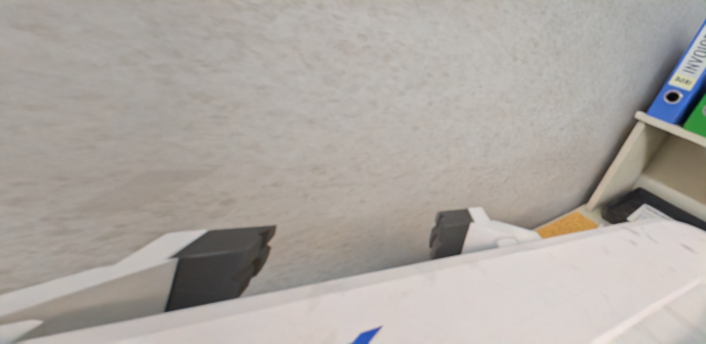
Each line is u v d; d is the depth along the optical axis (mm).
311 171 177
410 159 228
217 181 145
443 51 195
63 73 98
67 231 118
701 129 425
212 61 121
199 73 120
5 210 105
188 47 114
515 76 261
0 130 95
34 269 118
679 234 93
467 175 293
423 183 253
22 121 97
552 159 418
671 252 78
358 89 169
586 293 52
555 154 416
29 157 102
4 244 109
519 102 287
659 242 83
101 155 114
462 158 272
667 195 694
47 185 108
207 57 119
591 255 67
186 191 139
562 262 61
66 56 96
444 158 255
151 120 118
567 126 393
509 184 368
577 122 409
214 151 138
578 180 558
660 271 66
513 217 435
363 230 234
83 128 107
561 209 585
